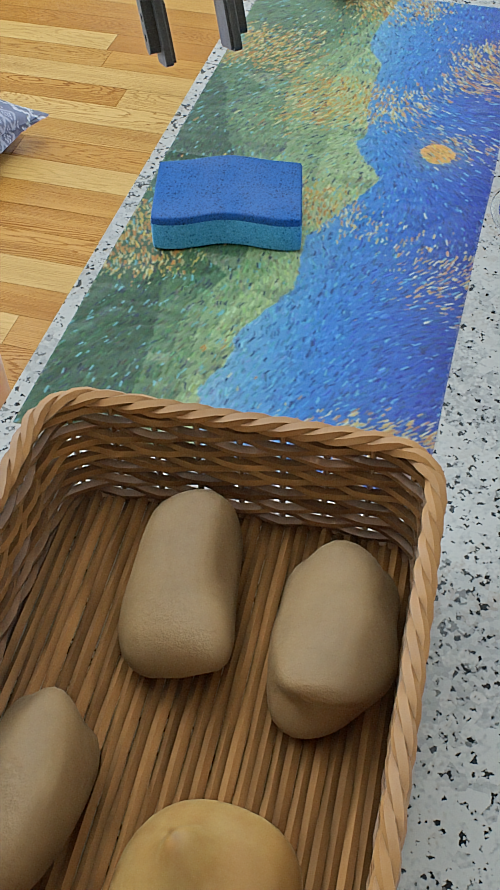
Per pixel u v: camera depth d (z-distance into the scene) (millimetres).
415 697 382
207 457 505
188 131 779
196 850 361
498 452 567
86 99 2504
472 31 869
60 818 395
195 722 461
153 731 456
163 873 361
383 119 784
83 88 2538
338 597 446
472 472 558
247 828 383
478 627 495
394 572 508
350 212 709
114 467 523
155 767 447
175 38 2691
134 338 631
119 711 463
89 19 2767
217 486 520
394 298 650
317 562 467
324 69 834
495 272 666
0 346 1941
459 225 698
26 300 2025
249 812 396
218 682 473
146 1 619
